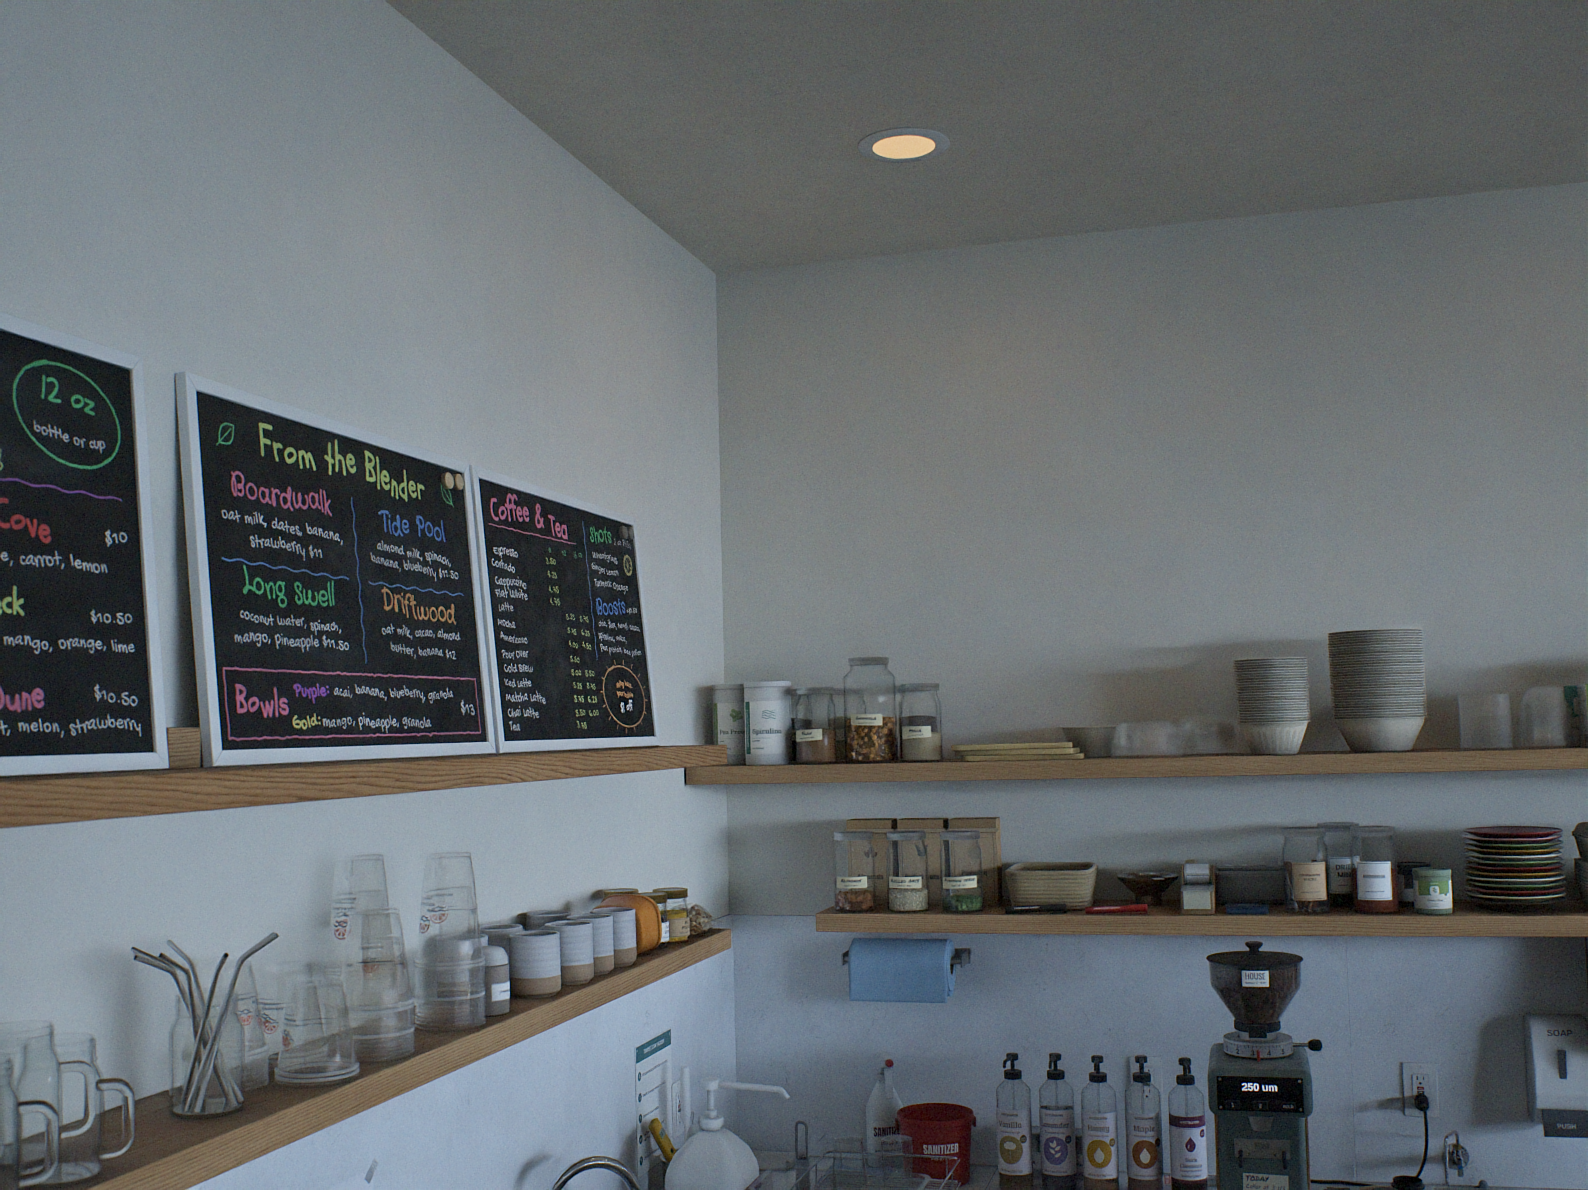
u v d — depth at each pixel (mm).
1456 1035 3273
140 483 1758
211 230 1951
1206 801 3468
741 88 2764
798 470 3798
